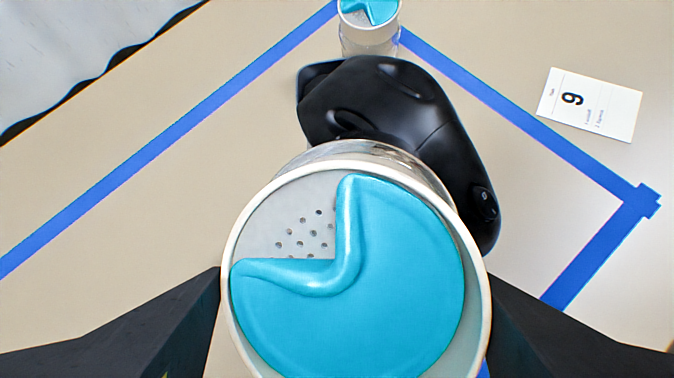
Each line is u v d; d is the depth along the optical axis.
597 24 0.632
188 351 0.106
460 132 0.334
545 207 0.529
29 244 0.554
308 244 0.130
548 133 0.568
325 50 0.646
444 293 0.125
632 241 0.506
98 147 0.605
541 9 0.650
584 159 0.550
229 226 0.546
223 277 0.131
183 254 0.536
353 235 0.116
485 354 0.120
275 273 0.122
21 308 0.522
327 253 0.130
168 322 0.101
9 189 0.588
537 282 0.495
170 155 0.593
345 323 0.130
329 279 0.117
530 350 0.091
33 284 0.533
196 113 0.617
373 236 0.125
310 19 0.672
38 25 0.565
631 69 0.598
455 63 0.621
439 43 0.638
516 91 0.597
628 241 0.507
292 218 0.129
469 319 0.123
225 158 0.585
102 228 0.557
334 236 0.129
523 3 0.657
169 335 0.095
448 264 0.123
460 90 0.603
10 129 0.720
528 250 0.510
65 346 0.091
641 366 0.084
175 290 0.118
